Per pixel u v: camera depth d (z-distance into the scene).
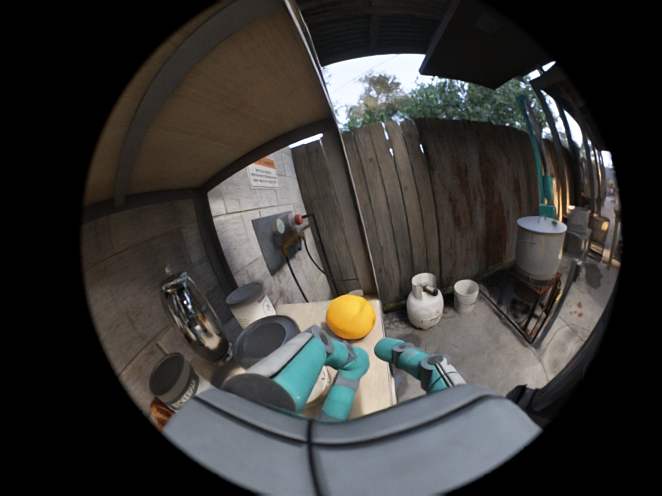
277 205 0.812
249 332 0.140
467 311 1.035
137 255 0.104
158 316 0.123
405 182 1.200
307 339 0.053
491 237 1.245
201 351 0.142
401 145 1.117
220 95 0.089
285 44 0.060
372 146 1.140
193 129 0.111
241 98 0.116
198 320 0.156
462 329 0.917
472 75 0.613
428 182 1.183
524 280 0.622
